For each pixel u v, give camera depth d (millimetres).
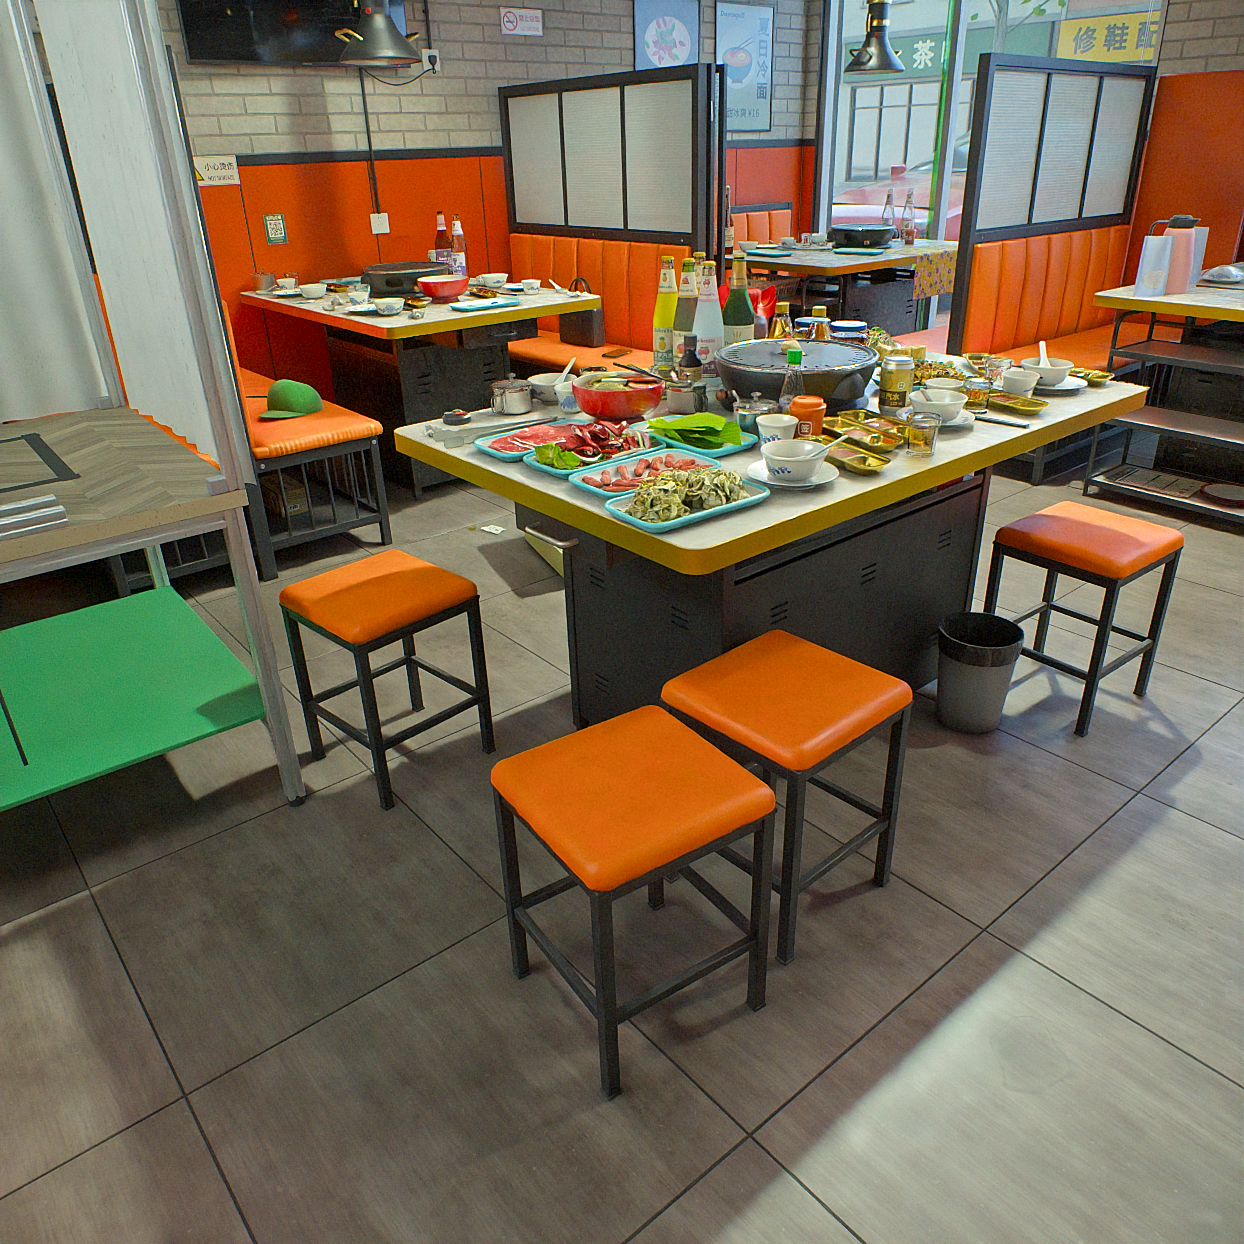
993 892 1760
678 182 3858
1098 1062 1426
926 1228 1214
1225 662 2498
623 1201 1258
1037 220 3978
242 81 3866
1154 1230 1199
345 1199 1269
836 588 1948
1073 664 2512
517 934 1563
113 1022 1543
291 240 4203
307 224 4224
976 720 2209
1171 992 1539
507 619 2846
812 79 5780
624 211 4137
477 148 4611
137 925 1741
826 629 1975
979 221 3715
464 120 4526
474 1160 1316
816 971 1605
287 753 2000
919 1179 1273
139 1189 1286
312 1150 1334
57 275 2217
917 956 1627
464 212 4684
